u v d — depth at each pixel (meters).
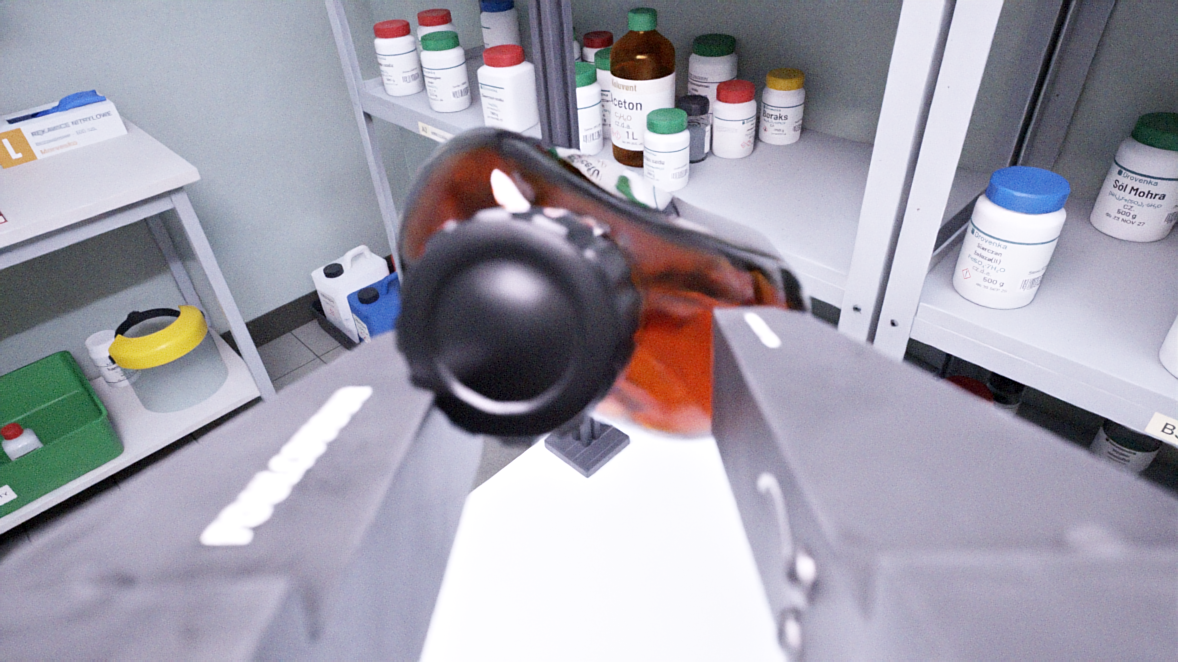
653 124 0.974
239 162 1.941
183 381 1.798
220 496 0.074
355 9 2.001
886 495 0.067
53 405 1.749
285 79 1.940
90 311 1.825
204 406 1.715
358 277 2.082
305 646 0.052
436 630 0.528
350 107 2.106
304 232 2.161
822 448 0.075
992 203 0.716
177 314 1.767
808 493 0.068
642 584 0.548
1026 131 0.958
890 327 0.777
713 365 0.121
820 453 0.074
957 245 0.861
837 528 0.063
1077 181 0.942
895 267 0.738
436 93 1.329
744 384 0.095
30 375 1.703
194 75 1.779
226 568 0.062
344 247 2.281
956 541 0.060
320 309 2.250
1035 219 0.691
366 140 1.517
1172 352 0.653
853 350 0.100
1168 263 0.803
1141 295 0.759
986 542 0.060
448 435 0.101
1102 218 0.856
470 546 0.587
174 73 1.746
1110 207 0.842
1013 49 0.924
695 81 1.188
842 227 0.913
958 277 0.775
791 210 0.958
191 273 1.968
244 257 2.058
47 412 1.729
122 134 1.568
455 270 0.090
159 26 1.686
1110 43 0.849
